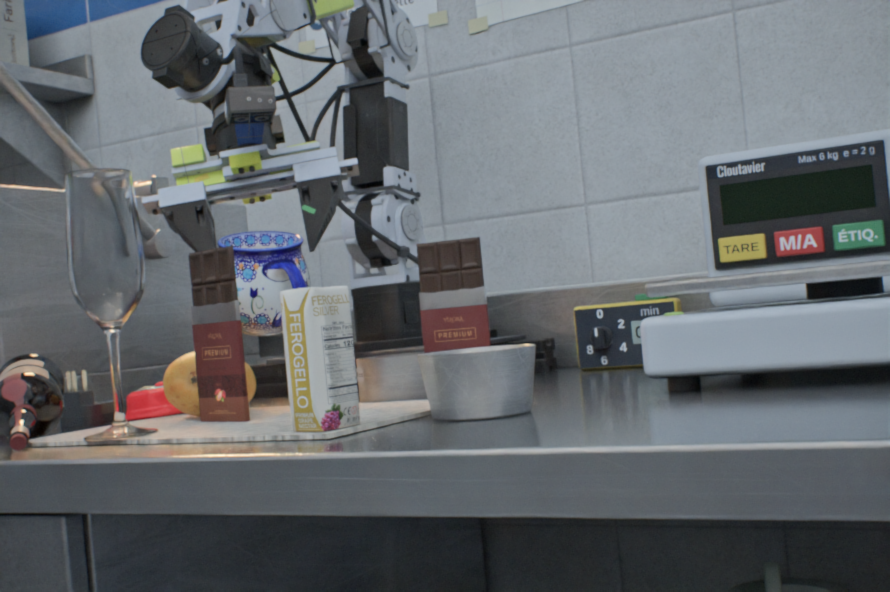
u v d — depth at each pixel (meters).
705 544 1.248
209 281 0.907
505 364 0.762
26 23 1.754
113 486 0.736
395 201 1.234
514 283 1.353
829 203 0.992
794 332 0.788
